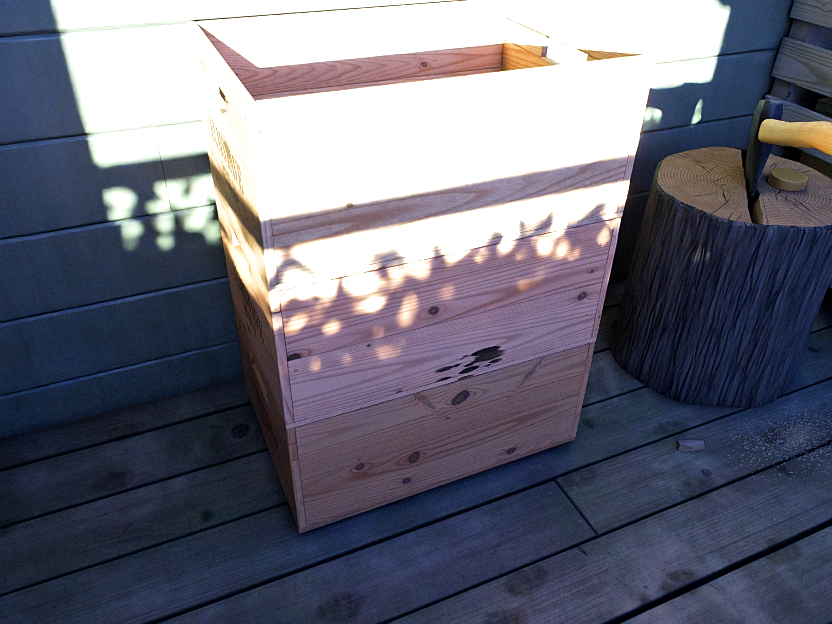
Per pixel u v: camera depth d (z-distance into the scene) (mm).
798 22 1436
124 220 1102
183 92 1032
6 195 1008
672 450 1229
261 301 871
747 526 1100
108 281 1143
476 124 793
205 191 1128
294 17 976
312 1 1038
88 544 1047
